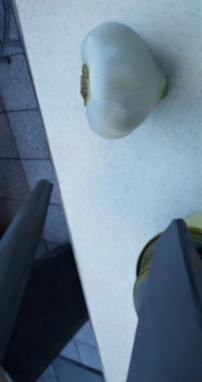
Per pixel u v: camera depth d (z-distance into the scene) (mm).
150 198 193
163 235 88
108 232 220
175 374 67
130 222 207
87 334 1709
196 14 143
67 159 213
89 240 232
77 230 234
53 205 1454
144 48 139
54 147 214
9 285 51
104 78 128
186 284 72
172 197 185
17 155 1443
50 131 211
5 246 55
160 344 74
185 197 181
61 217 1458
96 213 219
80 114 194
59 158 216
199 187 174
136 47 135
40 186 69
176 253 79
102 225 220
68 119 200
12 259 54
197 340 64
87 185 213
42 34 186
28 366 1125
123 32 133
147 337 80
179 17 147
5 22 872
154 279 85
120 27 134
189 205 181
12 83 1296
